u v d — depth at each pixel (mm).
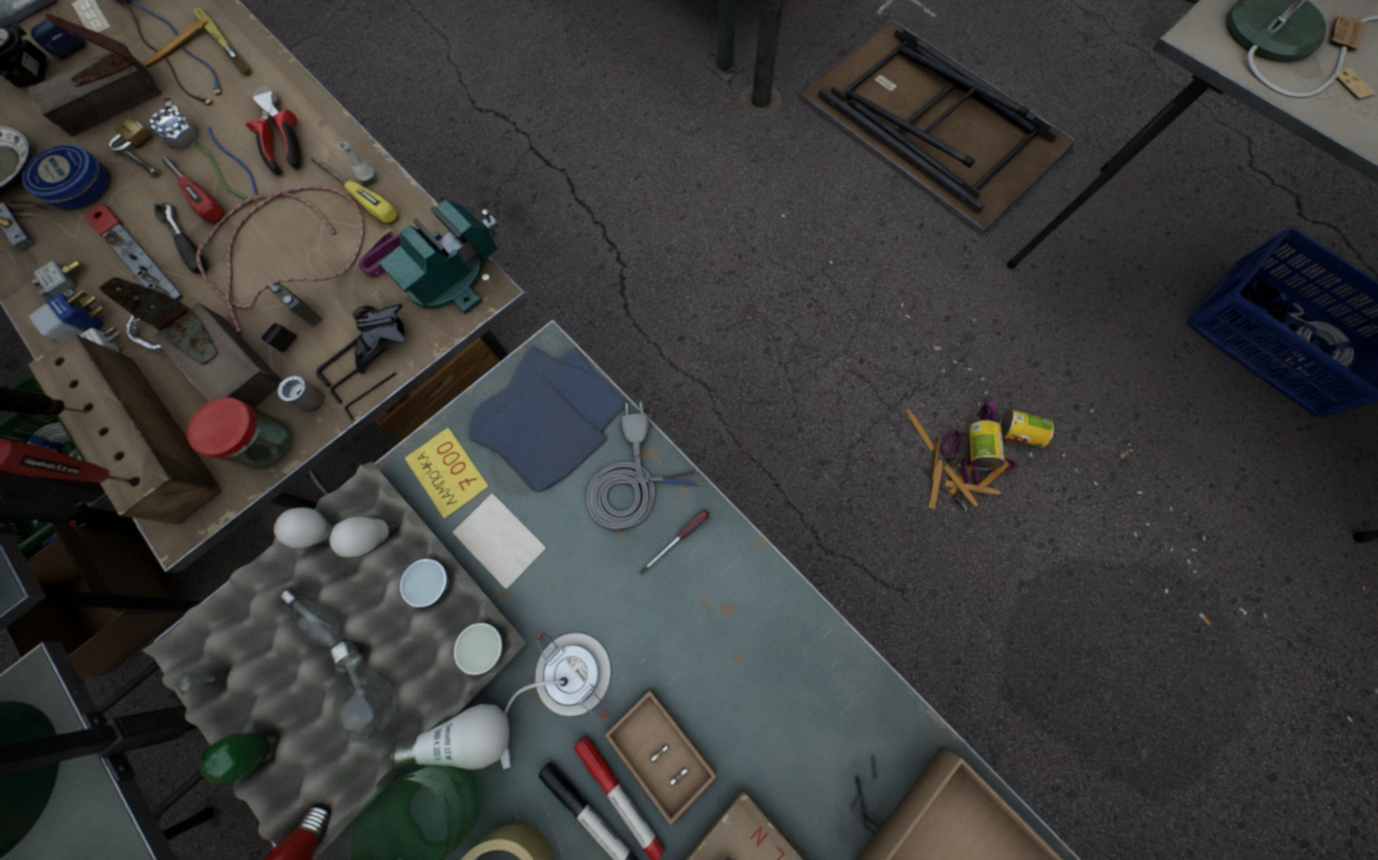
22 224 875
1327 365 1411
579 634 662
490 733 584
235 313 821
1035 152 1806
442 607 652
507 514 711
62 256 855
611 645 661
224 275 842
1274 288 1593
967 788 607
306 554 662
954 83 1872
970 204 1727
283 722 616
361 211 878
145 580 1357
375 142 923
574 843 597
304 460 747
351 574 674
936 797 605
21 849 599
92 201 884
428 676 629
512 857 594
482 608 638
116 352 773
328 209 880
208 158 915
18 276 844
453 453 738
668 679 648
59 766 624
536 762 622
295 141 904
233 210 875
